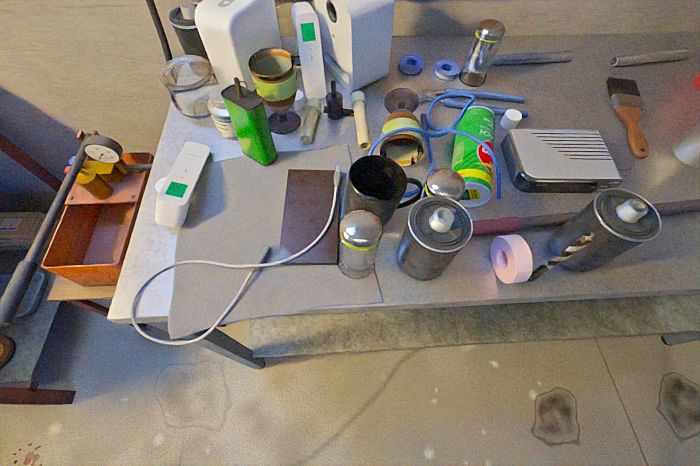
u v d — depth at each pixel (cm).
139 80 88.1
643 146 62.8
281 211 55.5
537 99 70.7
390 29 61.4
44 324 107.5
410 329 109.8
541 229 55.1
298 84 71.2
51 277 115.1
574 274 51.3
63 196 71.6
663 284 50.9
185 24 60.5
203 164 57.2
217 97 56.8
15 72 84.3
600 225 42.5
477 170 52.4
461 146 56.5
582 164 56.7
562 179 55.5
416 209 42.3
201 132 63.8
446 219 41.4
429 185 44.7
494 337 109.2
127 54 81.7
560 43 80.7
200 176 58.6
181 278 49.3
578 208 57.3
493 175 60.4
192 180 54.1
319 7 61.9
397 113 58.4
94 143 75.6
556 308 114.4
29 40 77.6
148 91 91.2
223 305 47.3
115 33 77.2
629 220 42.0
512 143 59.7
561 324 111.8
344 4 54.4
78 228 87.0
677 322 113.1
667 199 58.7
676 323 112.9
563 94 71.7
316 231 52.6
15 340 104.9
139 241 52.3
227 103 51.6
